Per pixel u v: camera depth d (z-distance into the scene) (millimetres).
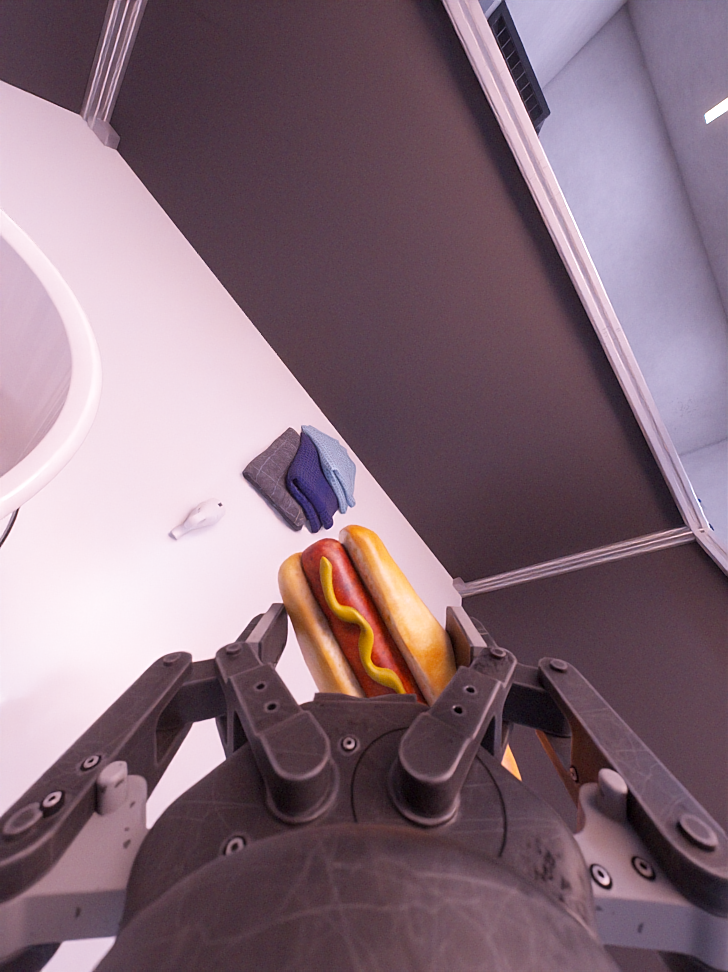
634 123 2877
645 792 66
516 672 111
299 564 147
